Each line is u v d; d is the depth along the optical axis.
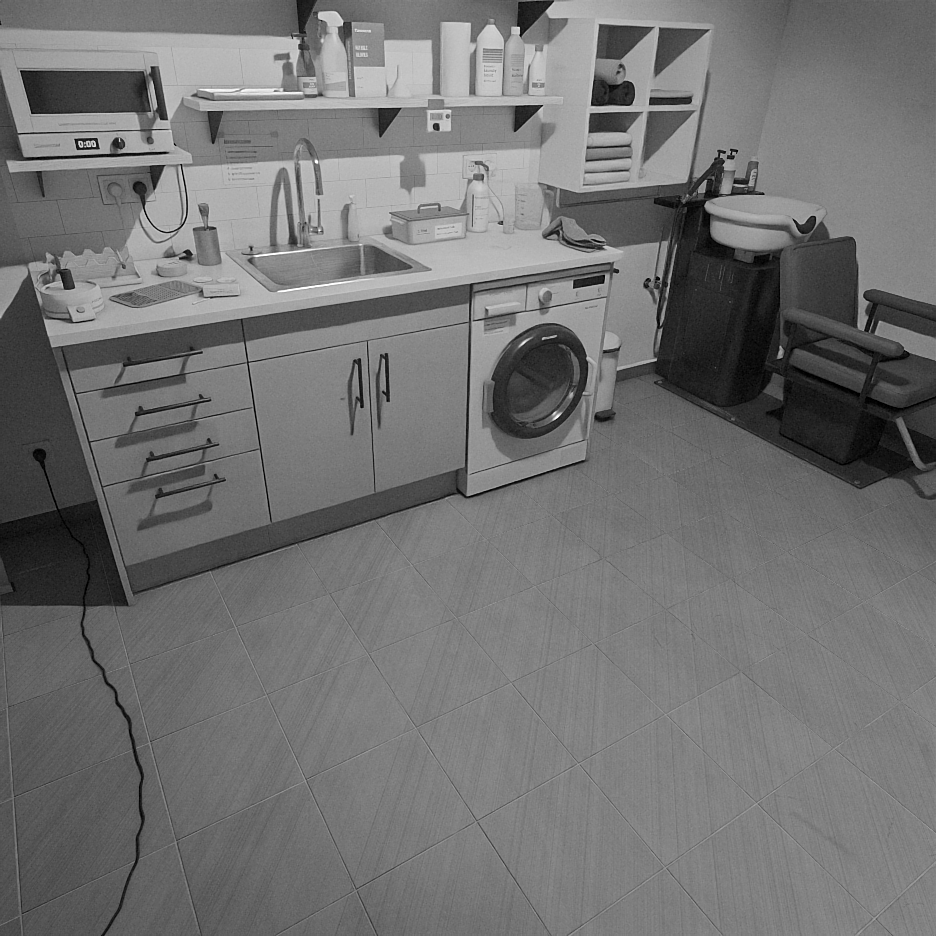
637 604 2.266
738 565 2.452
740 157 3.502
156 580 2.278
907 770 1.765
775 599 2.304
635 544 2.540
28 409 2.324
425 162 2.648
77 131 1.844
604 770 1.743
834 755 1.798
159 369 1.915
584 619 2.200
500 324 2.446
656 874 1.529
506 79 2.552
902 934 1.435
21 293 2.166
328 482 2.379
